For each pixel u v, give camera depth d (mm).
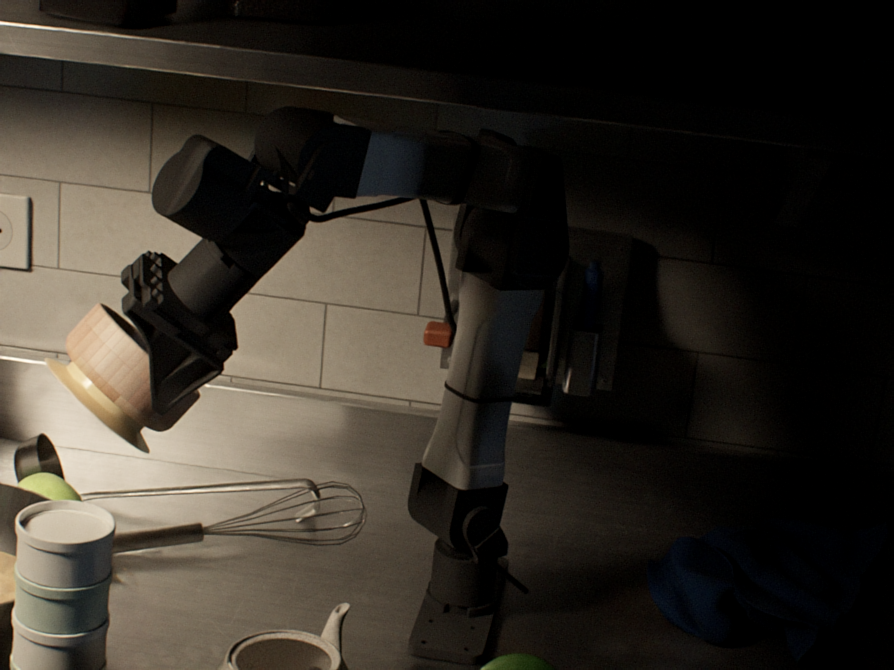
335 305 1921
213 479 1950
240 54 1559
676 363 1893
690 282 1860
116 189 1907
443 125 1836
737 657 1694
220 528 1792
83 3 1583
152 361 1456
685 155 1814
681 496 1913
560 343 1868
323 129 1397
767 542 1772
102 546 1383
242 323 1943
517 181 1542
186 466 1974
